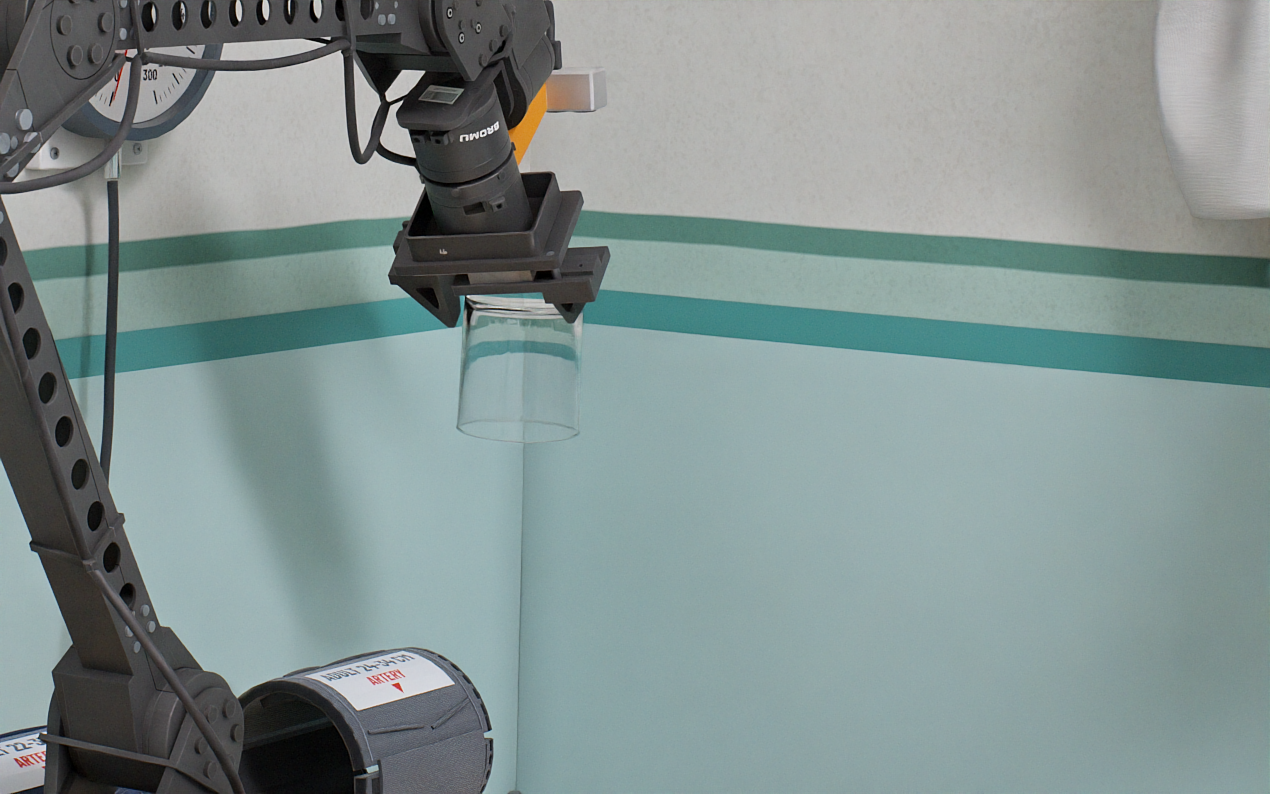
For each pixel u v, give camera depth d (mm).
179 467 2186
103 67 1622
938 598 2293
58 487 1618
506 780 2495
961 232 2283
